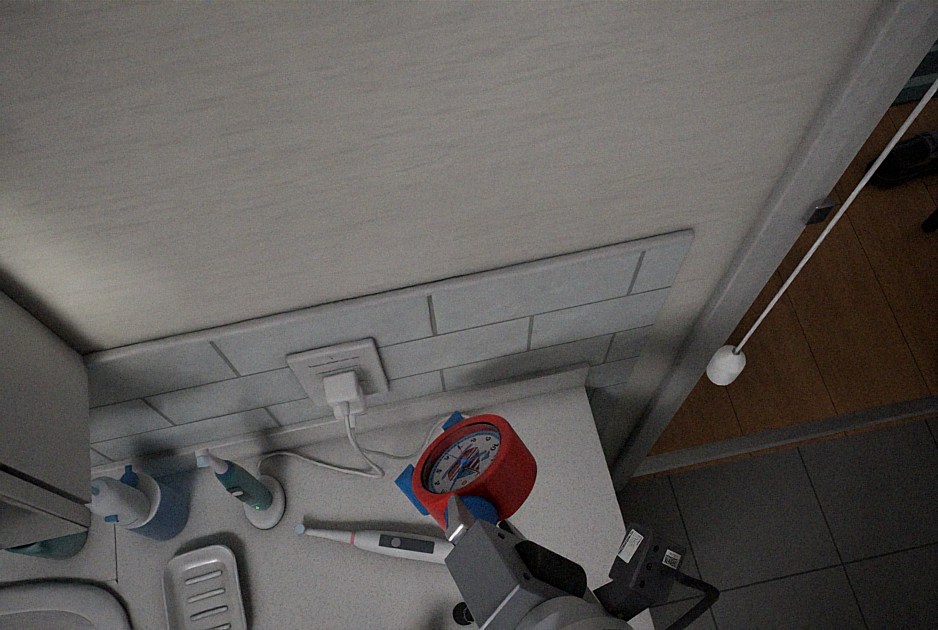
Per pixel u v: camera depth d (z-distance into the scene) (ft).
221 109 1.603
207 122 1.629
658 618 5.760
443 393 3.312
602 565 3.245
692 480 6.124
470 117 1.786
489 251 2.364
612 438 4.740
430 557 3.213
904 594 5.748
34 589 3.272
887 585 5.776
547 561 2.065
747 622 5.724
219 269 2.146
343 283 2.357
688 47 1.723
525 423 3.484
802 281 6.713
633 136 1.982
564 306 2.772
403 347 2.808
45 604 3.246
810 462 6.136
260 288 2.284
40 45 1.374
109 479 2.823
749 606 5.764
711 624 5.729
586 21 1.590
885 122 7.274
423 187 1.995
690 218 2.435
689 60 1.763
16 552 3.043
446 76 1.651
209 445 3.272
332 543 3.326
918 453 6.125
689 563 5.894
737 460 6.166
